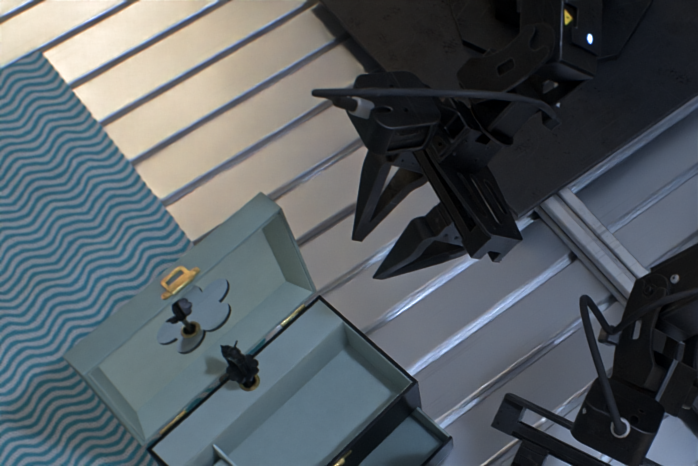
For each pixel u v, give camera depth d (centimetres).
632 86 113.0
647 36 115.6
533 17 74.6
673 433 101.8
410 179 85.0
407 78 73.1
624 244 109.7
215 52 118.1
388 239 109.4
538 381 103.6
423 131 72.2
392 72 72.9
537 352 105.9
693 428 102.0
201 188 111.3
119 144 113.2
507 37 114.0
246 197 111.0
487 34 114.1
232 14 120.2
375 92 66.8
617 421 61.5
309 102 115.8
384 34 115.0
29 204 110.0
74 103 114.9
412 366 104.2
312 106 115.6
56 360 103.4
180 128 114.1
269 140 114.7
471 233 77.5
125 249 108.0
